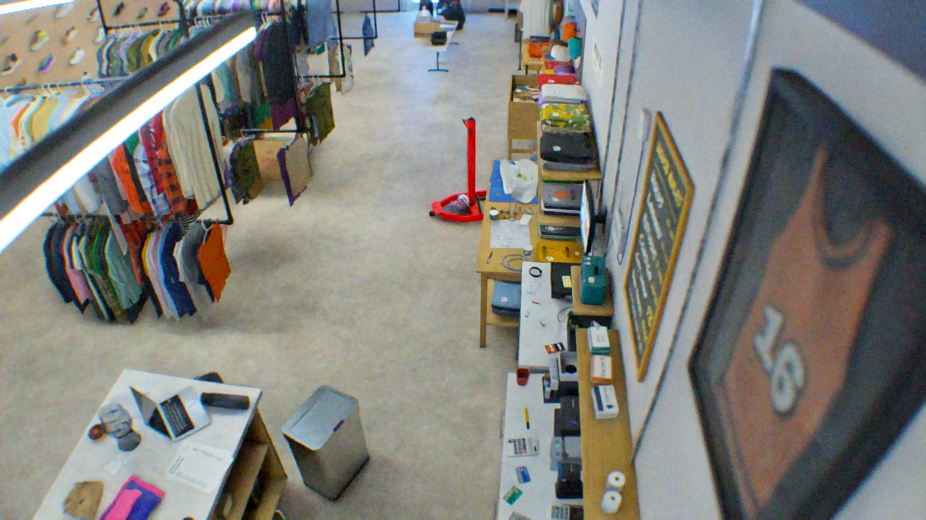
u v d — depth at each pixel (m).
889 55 0.645
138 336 4.379
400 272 5.067
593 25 3.942
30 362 4.077
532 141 7.145
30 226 5.759
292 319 4.579
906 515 0.549
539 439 2.616
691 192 1.554
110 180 3.501
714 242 1.378
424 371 4.141
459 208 5.830
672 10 1.800
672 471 1.558
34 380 3.924
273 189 6.266
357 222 5.709
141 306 4.518
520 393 2.845
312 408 3.150
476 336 4.428
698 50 1.526
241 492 2.773
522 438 2.601
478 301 4.754
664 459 1.655
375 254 5.281
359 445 3.352
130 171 3.398
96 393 3.865
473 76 9.094
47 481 3.210
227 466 2.463
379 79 9.049
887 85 0.654
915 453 0.555
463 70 9.338
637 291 2.212
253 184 5.411
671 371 1.684
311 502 3.260
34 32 5.603
